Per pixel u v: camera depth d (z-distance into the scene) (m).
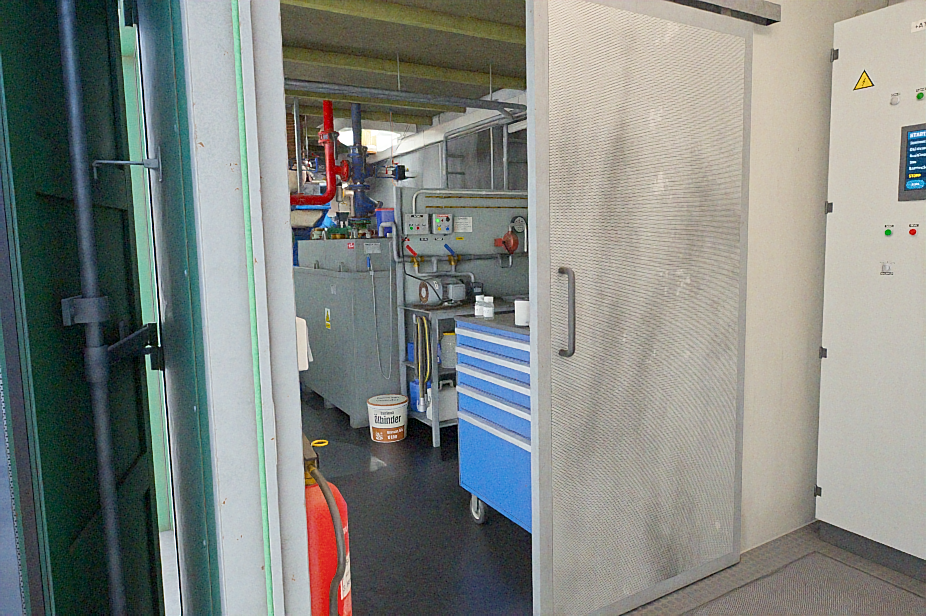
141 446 1.486
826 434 2.496
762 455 2.511
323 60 4.178
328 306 4.526
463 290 3.912
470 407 2.695
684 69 2.032
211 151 0.726
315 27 3.711
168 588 2.323
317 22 3.628
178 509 1.454
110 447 1.077
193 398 0.974
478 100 4.473
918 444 2.209
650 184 1.994
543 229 1.791
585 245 1.875
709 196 2.144
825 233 2.615
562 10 1.763
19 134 0.873
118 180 1.367
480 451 2.647
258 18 0.741
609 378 1.970
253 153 0.736
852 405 2.399
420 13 3.440
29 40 0.962
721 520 2.321
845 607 2.110
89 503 1.120
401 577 2.370
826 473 2.507
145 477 1.466
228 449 0.762
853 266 2.358
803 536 2.617
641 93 1.943
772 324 2.476
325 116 5.573
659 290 2.054
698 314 2.163
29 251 0.886
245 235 0.745
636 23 1.909
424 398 3.745
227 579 0.774
